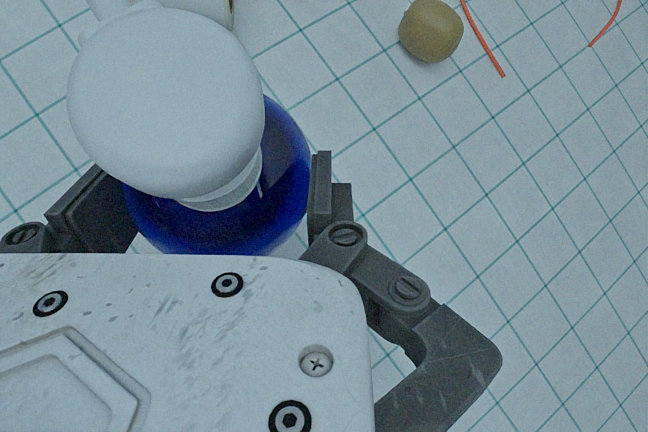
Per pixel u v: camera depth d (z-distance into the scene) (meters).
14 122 0.224
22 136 0.225
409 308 0.081
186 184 0.060
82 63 0.055
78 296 0.058
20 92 0.226
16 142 0.224
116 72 0.056
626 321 0.310
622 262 0.312
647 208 0.321
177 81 0.057
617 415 0.304
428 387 0.068
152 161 0.057
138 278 0.062
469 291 0.280
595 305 0.304
